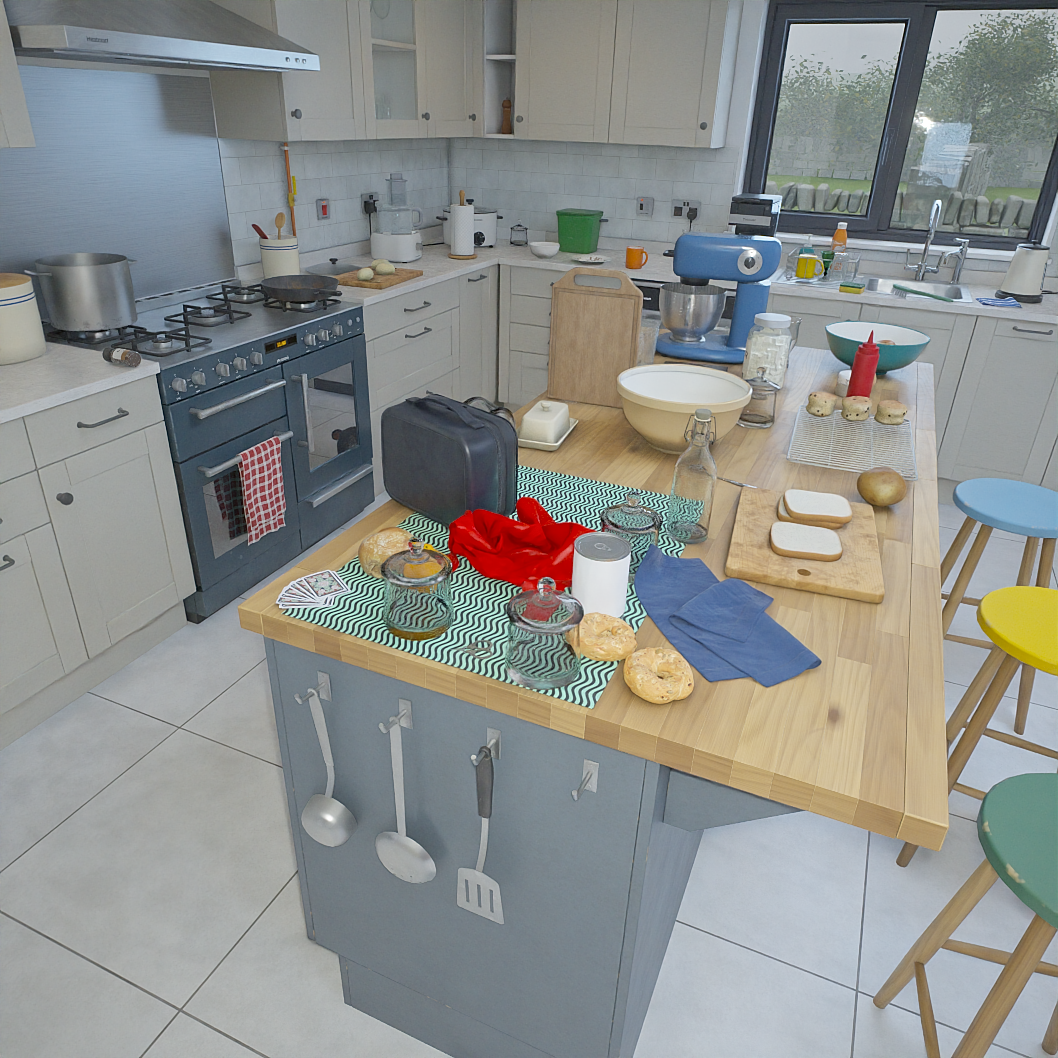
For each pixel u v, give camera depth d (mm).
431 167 4411
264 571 2866
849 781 895
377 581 1239
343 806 1267
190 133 2917
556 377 2032
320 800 1268
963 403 3462
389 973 1456
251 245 3305
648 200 4204
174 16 2296
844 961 1683
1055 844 1153
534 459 1697
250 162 3205
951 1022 1575
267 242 3190
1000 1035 1555
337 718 1214
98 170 2619
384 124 3422
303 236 3581
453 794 1177
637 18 3608
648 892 1166
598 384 2000
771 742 947
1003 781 1265
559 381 2034
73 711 2295
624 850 1080
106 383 2102
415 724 1147
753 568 1277
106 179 2651
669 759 957
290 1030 1523
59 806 1986
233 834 1926
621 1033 1249
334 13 3013
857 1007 1596
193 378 2364
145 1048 1486
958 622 2847
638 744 967
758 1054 1510
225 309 2843
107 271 2379
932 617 1199
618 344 1939
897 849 1947
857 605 1222
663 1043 1522
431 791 1194
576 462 1690
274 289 2842
